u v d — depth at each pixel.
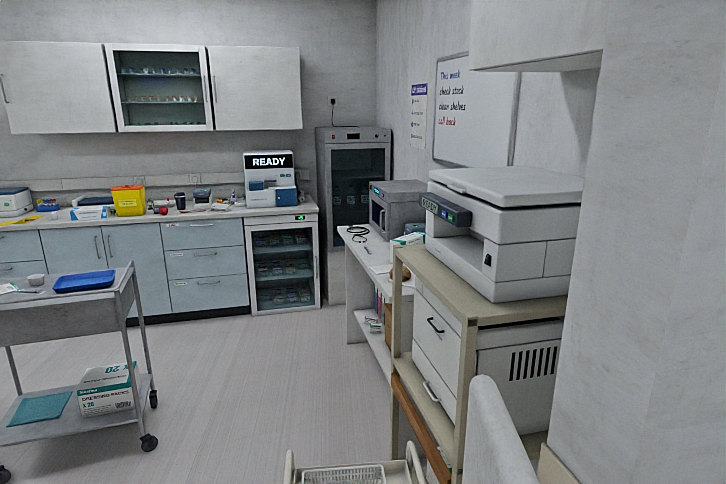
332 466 1.499
